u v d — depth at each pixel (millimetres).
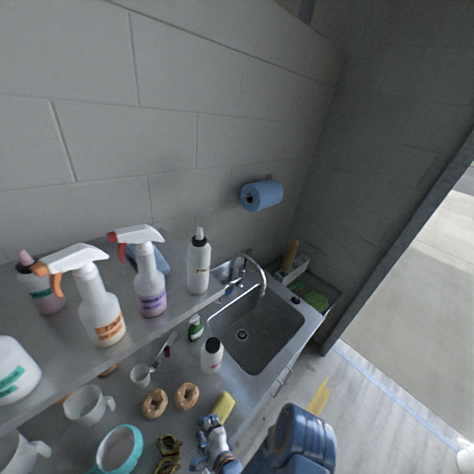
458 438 1539
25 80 446
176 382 860
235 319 1389
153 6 529
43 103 480
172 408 789
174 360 926
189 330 964
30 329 472
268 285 1392
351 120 1286
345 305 1729
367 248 1462
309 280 1907
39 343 452
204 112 766
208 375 899
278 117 1060
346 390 1776
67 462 643
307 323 1197
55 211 597
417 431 1618
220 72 735
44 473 619
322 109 1308
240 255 1069
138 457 635
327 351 1936
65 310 521
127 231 400
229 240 1297
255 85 866
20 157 496
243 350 1262
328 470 351
